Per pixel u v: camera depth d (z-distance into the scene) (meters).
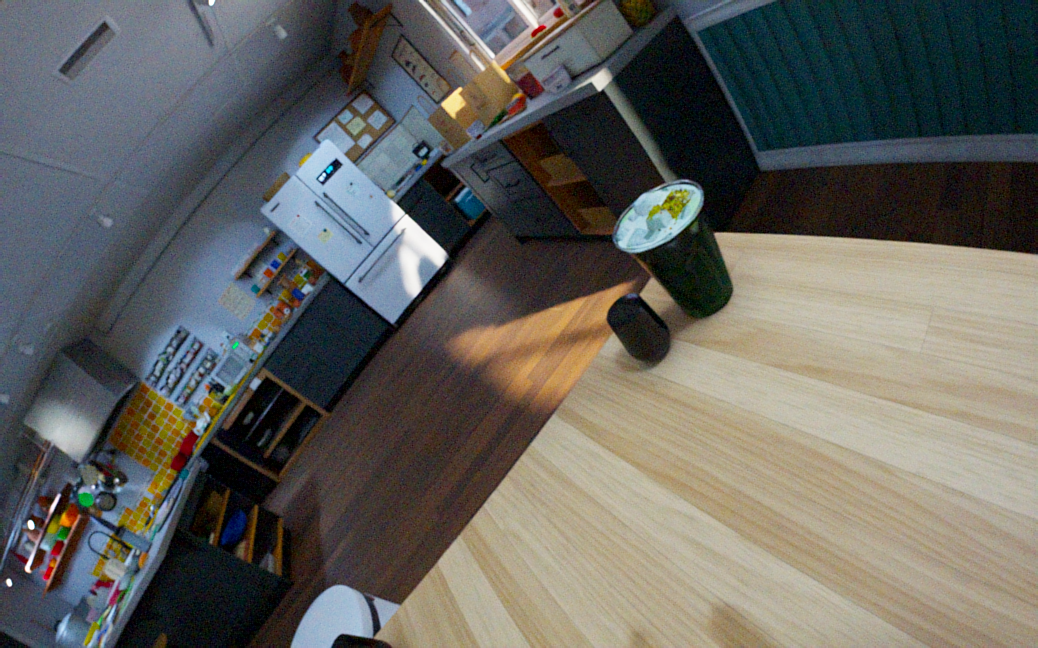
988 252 0.220
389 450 2.592
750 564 0.233
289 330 3.621
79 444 2.710
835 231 1.320
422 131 4.219
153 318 3.438
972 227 0.905
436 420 2.432
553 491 0.396
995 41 0.674
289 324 3.591
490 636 0.322
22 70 0.796
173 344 3.549
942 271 0.245
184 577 1.917
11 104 0.840
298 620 1.983
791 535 0.227
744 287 0.394
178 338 3.558
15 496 2.666
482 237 4.211
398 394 3.078
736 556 0.243
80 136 1.385
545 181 2.290
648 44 1.397
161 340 3.511
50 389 2.523
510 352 2.365
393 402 3.047
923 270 0.259
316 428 3.896
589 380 0.468
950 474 0.174
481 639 0.325
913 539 0.171
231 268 3.790
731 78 1.541
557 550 0.345
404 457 2.403
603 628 0.268
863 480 0.214
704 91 1.581
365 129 4.203
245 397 3.493
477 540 0.416
